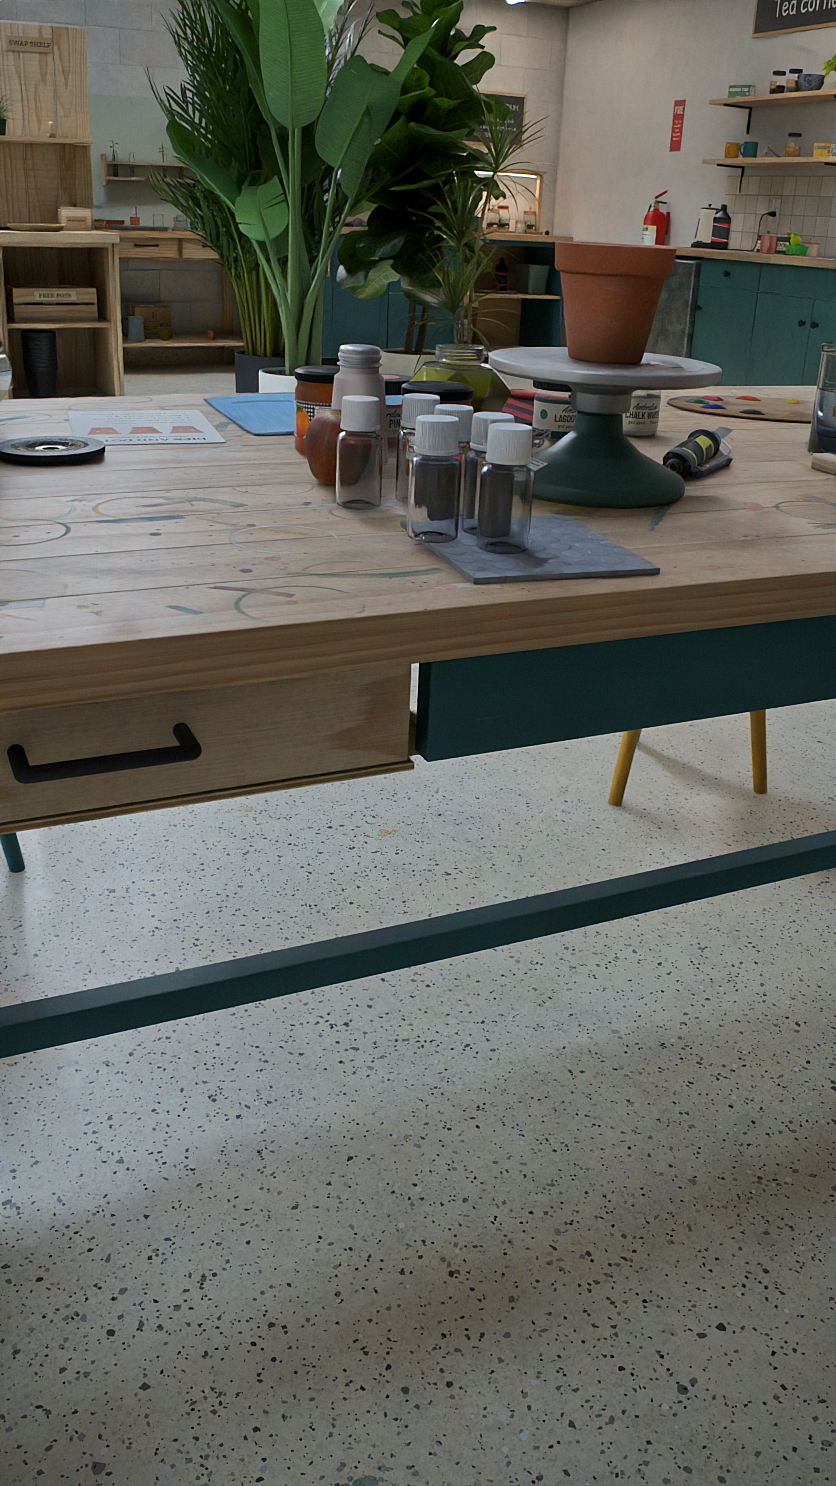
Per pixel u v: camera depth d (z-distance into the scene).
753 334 6.053
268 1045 1.496
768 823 2.118
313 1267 1.179
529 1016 1.575
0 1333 1.086
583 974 1.668
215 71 4.923
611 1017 1.580
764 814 2.150
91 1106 1.377
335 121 4.417
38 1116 1.357
